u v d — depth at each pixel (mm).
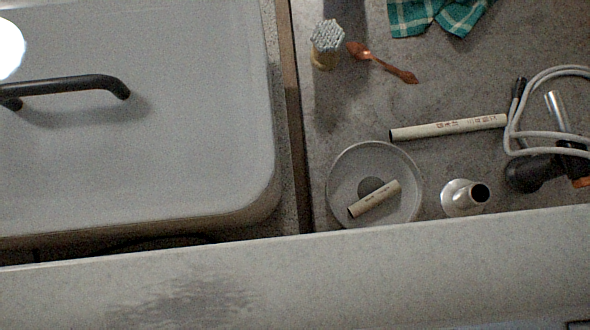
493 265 324
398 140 659
